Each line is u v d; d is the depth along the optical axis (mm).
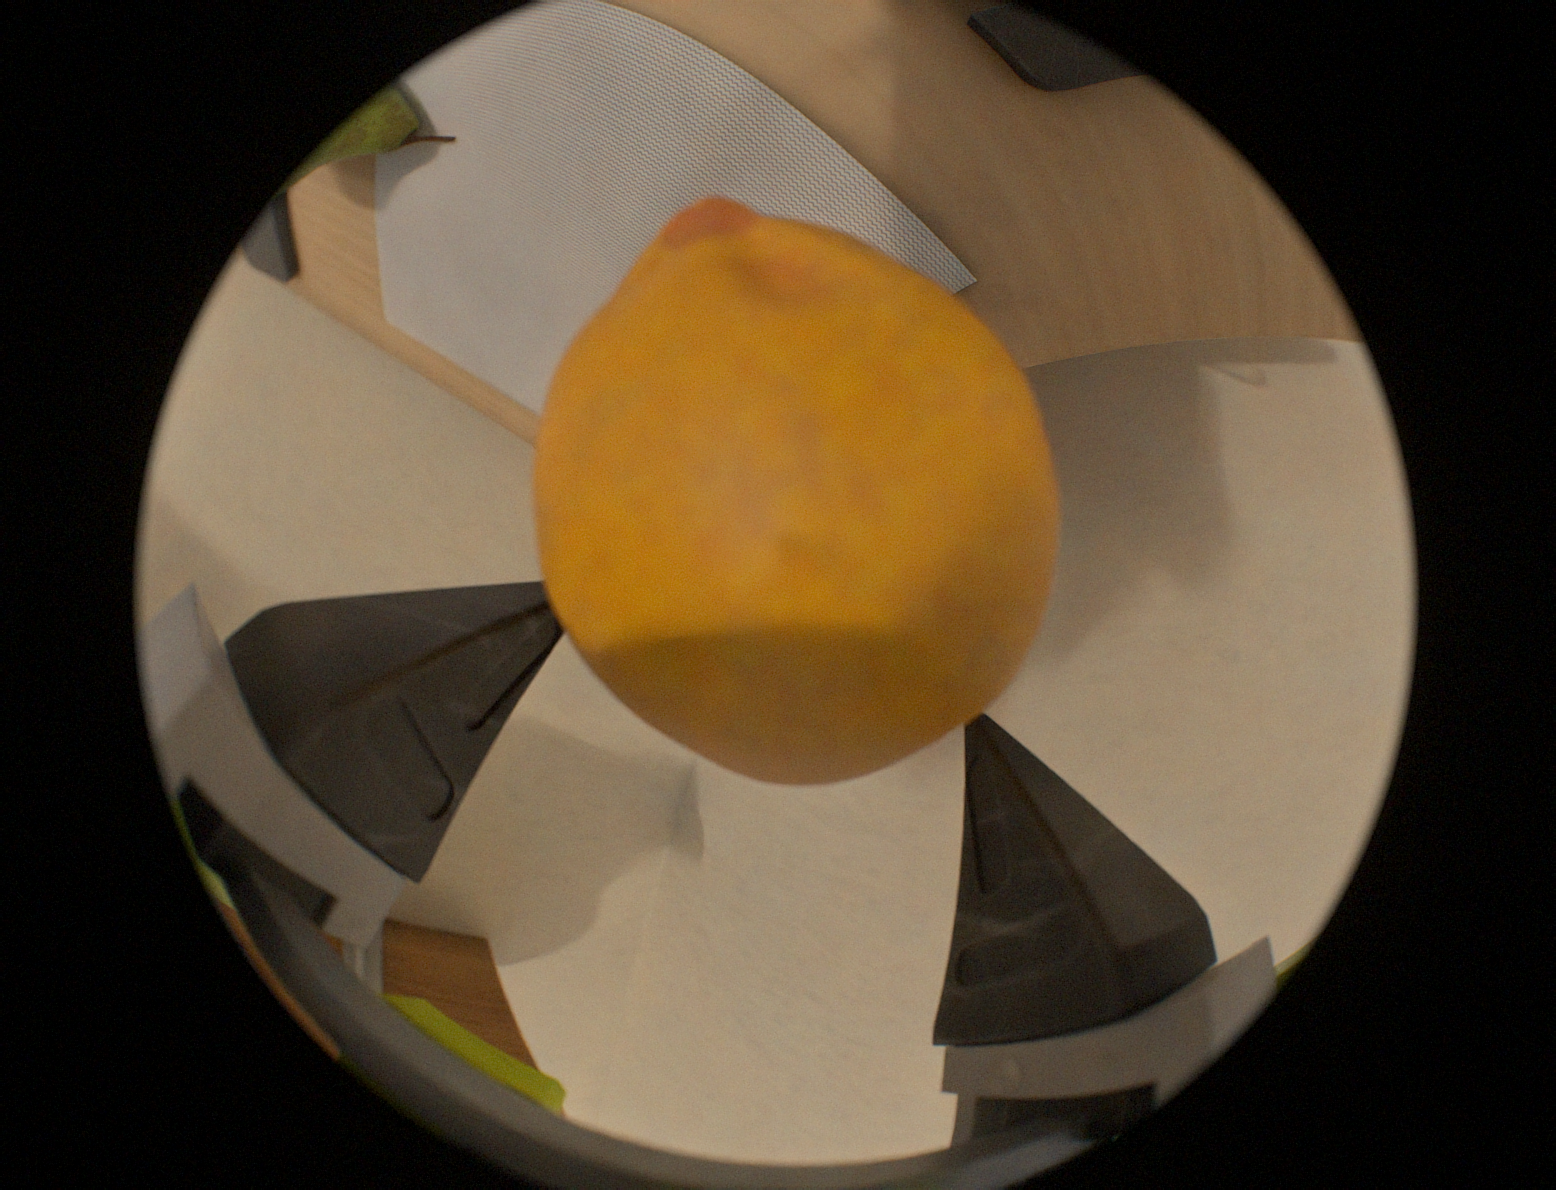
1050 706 140
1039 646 155
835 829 183
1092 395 173
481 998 87
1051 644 151
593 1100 122
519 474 200
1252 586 80
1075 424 178
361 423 120
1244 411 88
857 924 146
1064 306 58
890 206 52
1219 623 91
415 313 89
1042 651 153
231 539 56
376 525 135
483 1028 66
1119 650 126
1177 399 126
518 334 106
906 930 130
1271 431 73
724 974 170
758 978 157
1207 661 92
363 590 130
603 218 63
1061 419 186
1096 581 145
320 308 65
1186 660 100
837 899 160
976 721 64
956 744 164
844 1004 122
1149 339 51
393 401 134
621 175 51
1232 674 80
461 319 96
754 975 159
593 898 206
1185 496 117
